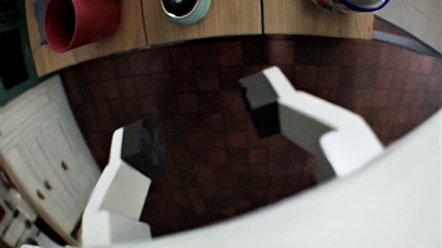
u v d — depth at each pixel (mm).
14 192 628
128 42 250
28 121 811
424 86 1152
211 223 2071
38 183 842
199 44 1097
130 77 1199
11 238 565
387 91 1201
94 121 1394
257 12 232
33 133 857
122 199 53
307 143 60
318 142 55
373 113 1298
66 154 1214
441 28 259
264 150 1483
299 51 1105
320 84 1205
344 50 1082
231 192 1748
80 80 1198
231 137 1428
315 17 232
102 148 1548
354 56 1095
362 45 1054
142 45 254
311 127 52
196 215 1993
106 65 1148
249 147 1471
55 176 1045
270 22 239
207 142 1457
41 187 864
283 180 1653
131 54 1117
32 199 726
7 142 598
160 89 1246
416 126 1348
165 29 243
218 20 239
